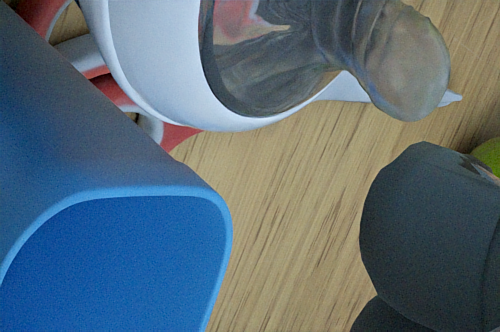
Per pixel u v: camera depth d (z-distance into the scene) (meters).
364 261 0.145
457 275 0.134
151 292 0.309
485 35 0.514
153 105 0.247
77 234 0.325
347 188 0.500
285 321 0.515
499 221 0.133
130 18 0.231
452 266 0.134
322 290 0.522
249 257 0.480
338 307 0.536
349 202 0.506
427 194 0.138
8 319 0.321
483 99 0.534
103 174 0.262
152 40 0.231
